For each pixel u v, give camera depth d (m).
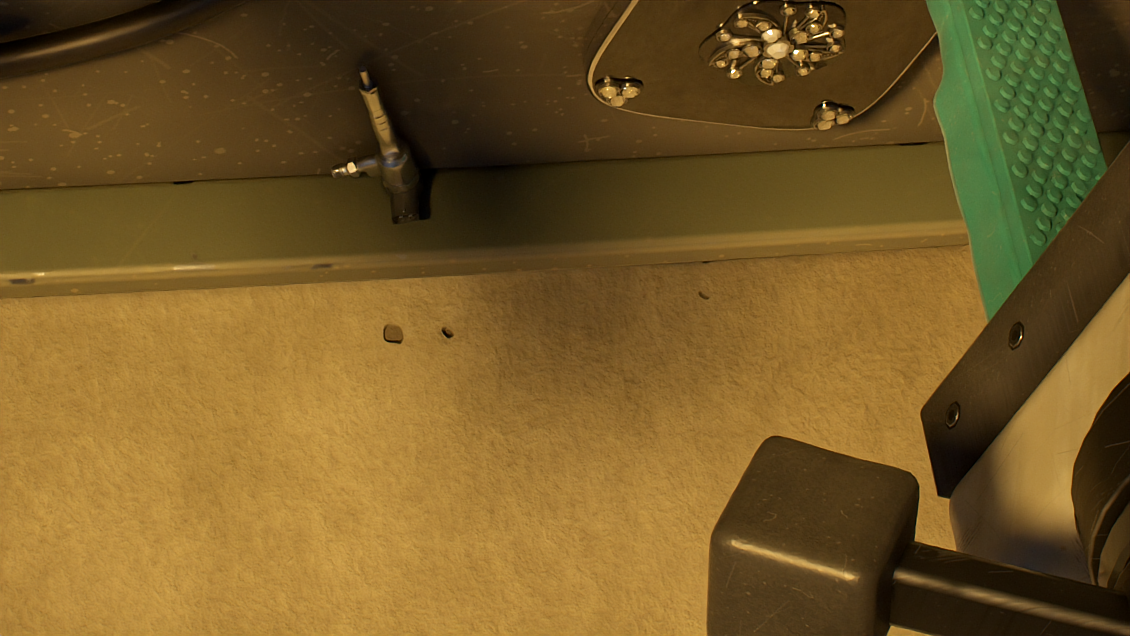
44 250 0.661
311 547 0.691
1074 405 0.462
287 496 0.697
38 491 0.693
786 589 0.404
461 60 0.643
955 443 0.495
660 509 0.703
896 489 0.411
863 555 0.401
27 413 0.704
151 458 0.700
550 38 0.640
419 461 0.705
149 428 0.705
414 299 0.730
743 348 0.729
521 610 0.685
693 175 0.685
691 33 0.623
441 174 0.680
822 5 0.619
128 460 0.700
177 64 0.633
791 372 0.726
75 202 0.669
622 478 0.707
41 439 0.701
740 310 0.735
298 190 0.675
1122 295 0.458
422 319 0.727
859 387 0.725
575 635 0.683
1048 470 0.464
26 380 0.709
